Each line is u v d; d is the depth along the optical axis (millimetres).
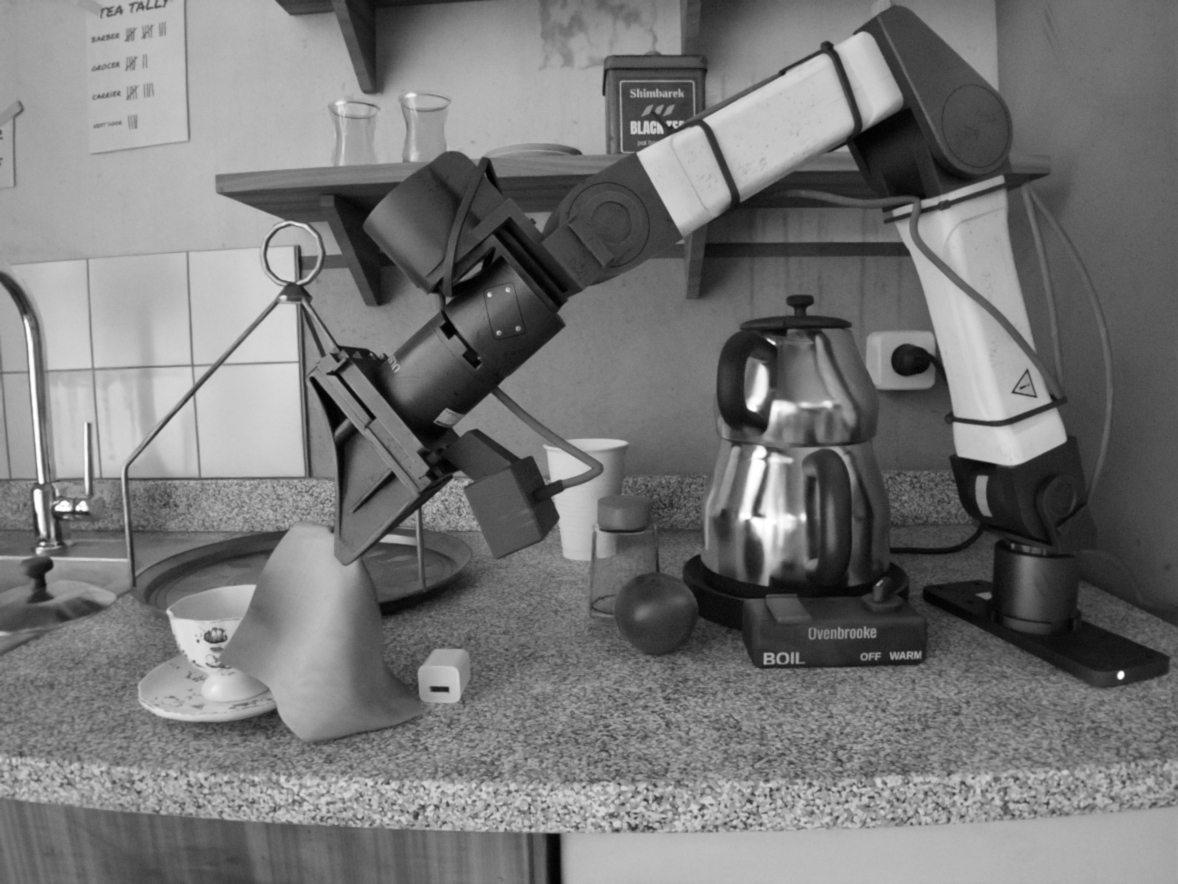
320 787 377
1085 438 726
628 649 550
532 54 890
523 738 420
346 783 376
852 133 456
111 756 391
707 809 371
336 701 410
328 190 749
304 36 896
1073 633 518
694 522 924
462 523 933
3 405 952
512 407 448
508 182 744
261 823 403
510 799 374
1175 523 594
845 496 507
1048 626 518
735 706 455
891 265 903
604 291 918
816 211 899
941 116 444
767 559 577
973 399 512
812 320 584
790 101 443
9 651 535
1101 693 445
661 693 476
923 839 411
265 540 851
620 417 933
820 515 516
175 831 406
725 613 586
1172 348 594
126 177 921
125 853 409
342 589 444
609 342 924
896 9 430
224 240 926
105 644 556
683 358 923
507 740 418
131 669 510
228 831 404
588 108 895
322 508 937
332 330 934
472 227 407
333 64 899
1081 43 693
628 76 754
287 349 930
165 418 658
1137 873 410
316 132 908
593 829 374
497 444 453
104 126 912
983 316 489
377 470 445
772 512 574
